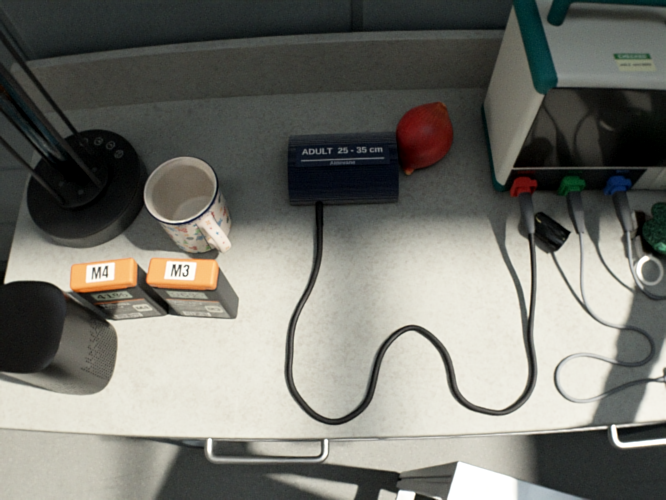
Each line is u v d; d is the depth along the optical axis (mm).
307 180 660
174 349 641
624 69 485
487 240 667
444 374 610
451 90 754
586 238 659
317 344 633
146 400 620
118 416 614
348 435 592
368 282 657
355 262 667
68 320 524
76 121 778
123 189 687
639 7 515
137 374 632
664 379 578
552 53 496
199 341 643
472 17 665
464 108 741
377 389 609
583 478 1323
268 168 724
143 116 772
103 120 775
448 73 725
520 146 586
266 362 628
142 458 1417
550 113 527
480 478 567
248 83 745
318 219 675
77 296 674
